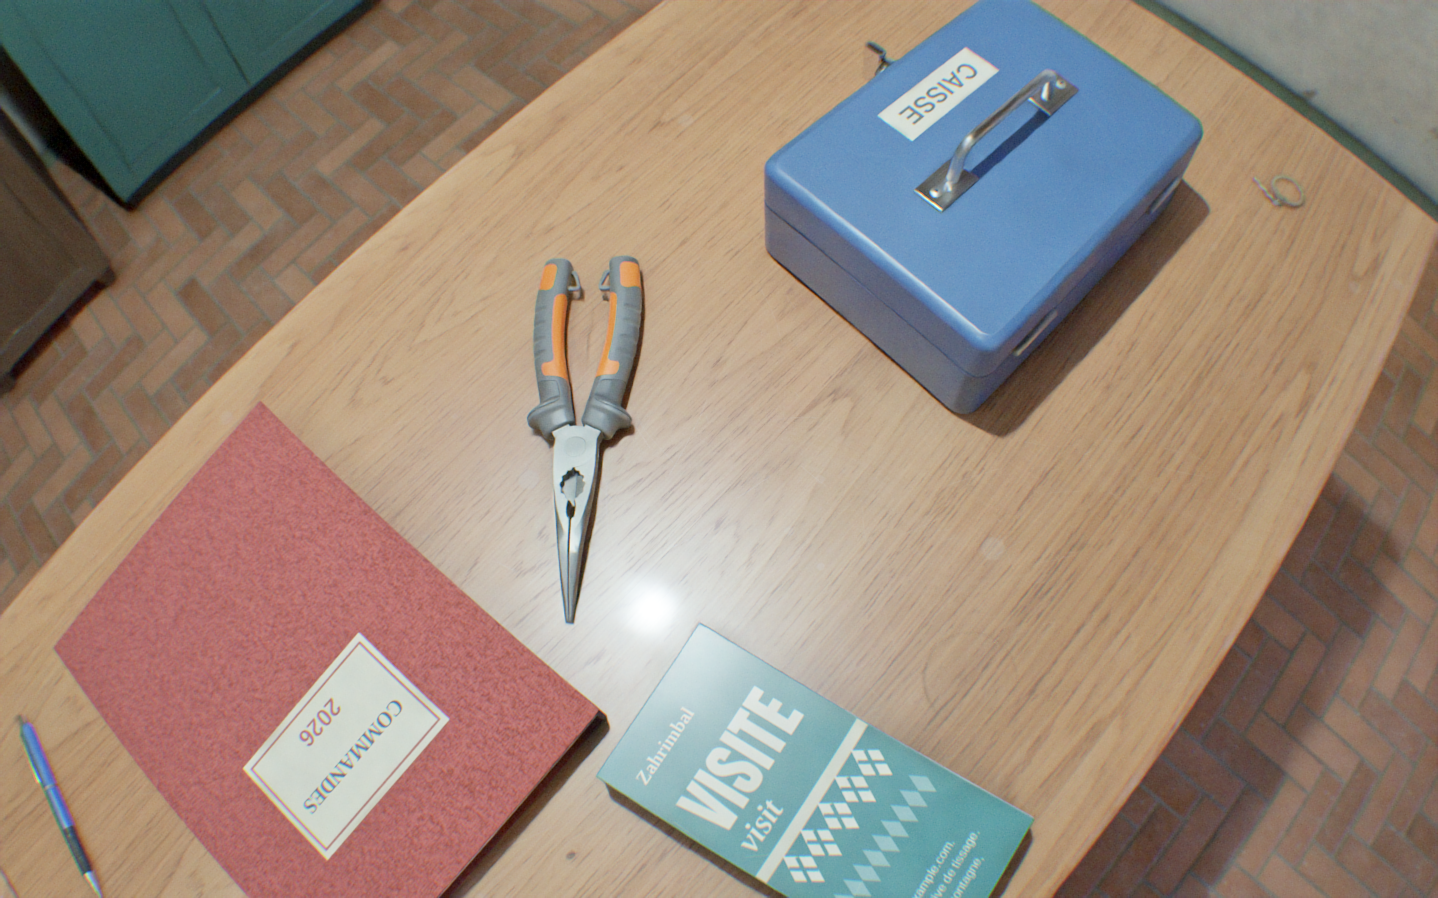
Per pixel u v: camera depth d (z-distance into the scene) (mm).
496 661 539
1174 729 519
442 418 631
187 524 584
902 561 573
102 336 1800
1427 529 1446
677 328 646
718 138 708
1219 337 618
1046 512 579
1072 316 631
